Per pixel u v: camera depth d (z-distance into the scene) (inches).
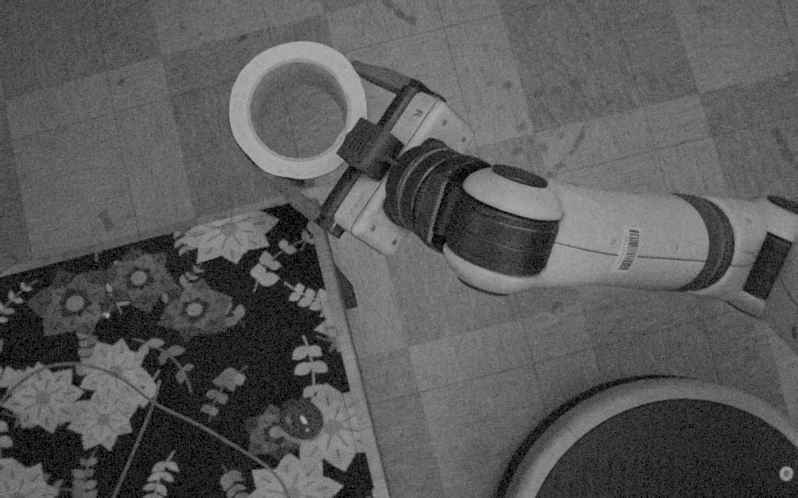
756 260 29.78
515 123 65.68
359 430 34.90
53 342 35.66
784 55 65.59
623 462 52.78
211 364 35.36
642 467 52.76
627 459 52.84
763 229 29.12
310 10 67.12
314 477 34.76
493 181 23.14
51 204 66.19
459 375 63.88
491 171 23.61
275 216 35.91
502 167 23.81
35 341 35.69
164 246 35.93
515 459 58.47
